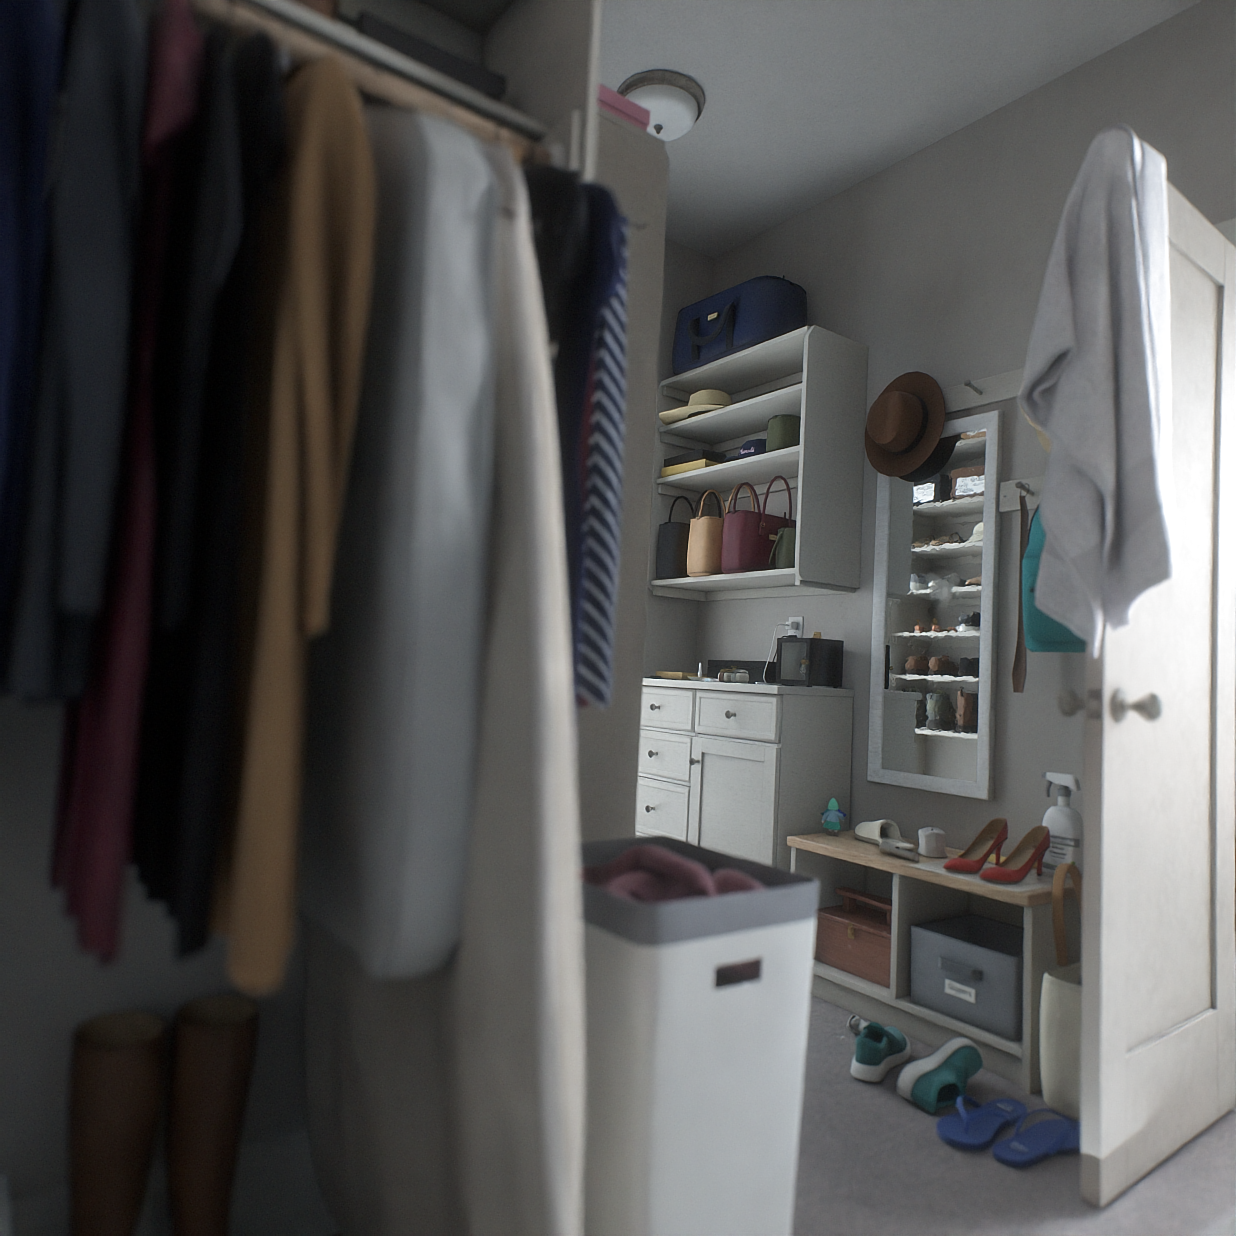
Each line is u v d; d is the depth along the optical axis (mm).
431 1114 1094
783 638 3002
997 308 2704
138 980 1303
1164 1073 1816
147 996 1310
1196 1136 1941
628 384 1893
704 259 3771
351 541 1034
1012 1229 1565
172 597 847
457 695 915
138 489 840
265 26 1099
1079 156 2538
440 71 1409
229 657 884
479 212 944
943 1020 2274
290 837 850
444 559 909
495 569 959
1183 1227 1607
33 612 772
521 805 907
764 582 3199
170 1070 1238
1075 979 2115
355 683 991
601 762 1834
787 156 3049
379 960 906
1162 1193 1711
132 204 813
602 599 1354
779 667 3008
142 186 907
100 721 894
